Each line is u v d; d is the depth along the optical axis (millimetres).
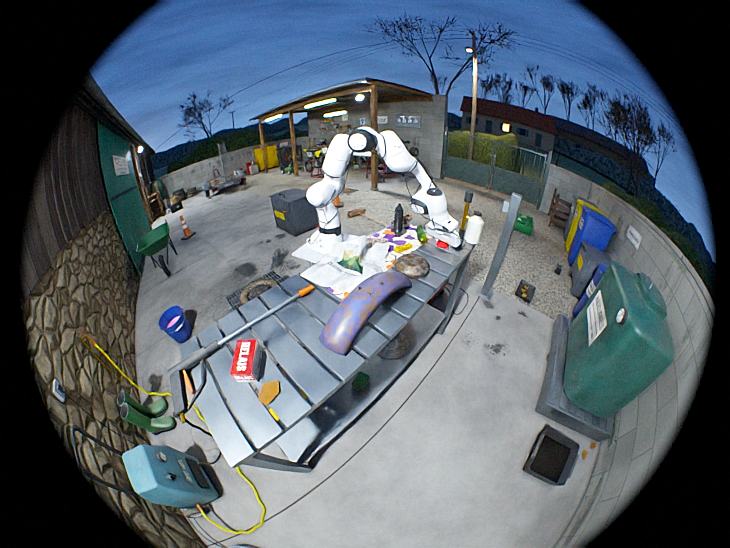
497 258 1629
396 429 1024
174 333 1297
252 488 656
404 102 5060
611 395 535
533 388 1098
